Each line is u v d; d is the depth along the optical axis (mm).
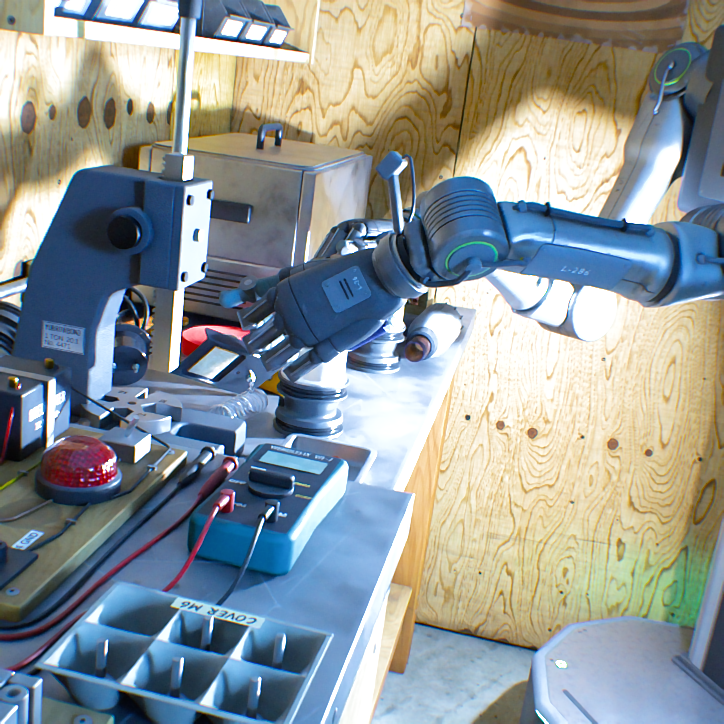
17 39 1272
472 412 2187
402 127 2057
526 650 2315
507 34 1965
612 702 1722
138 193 1001
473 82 2003
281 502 775
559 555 2231
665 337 2054
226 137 1860
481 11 1962
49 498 771
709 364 2049
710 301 2016
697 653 1828
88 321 1051
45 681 582
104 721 526
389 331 1494
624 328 2067
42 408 853
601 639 1917
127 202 1006
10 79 1272
